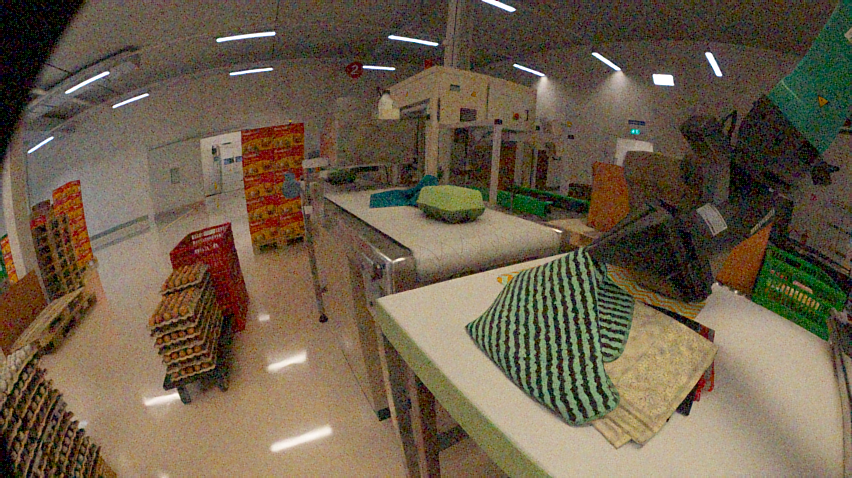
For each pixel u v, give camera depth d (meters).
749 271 0.921
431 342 0.301
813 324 0.660
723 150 0.184
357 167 1.028
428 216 0.689
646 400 0.210
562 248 0.671
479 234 0.562
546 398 0.221
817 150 0.129
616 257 0.266
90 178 3.636
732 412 0.211
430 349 0.290
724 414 0.210
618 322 0.266
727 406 0.219
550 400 0.219
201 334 0.996
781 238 1.075
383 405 1.141
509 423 0.214
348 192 1.107
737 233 0.212
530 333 0.265
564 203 2.080
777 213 1.099
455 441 0.890
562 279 0.269
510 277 0.456
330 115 1.055
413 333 0.312
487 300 0.390
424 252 0.469
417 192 0.795
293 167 2.866
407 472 0.822
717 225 0.216
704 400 0.229
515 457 0.199
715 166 0.203
